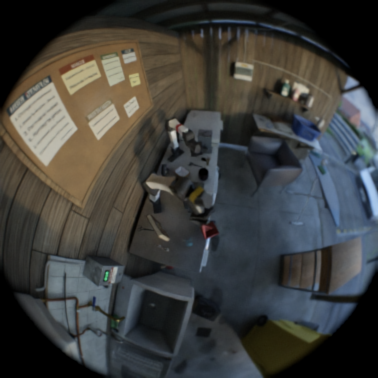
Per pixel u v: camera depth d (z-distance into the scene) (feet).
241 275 4.402
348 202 4.790
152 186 1.986
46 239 0.791
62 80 0.518
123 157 2.421
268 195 6.222
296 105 4.000
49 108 0.564
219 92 5.130
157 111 3.386
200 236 2.861
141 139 2.958
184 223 3.053
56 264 0.845
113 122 1.803
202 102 5.902
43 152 0.699
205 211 1.796
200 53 3.349
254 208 5.960
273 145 5.270
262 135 6.700
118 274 1.812
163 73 2.912
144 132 3.013
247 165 7.374
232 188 6.636
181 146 4.470
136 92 2.102
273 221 5.460
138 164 3.071
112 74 1.259
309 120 4.256
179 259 2.617
